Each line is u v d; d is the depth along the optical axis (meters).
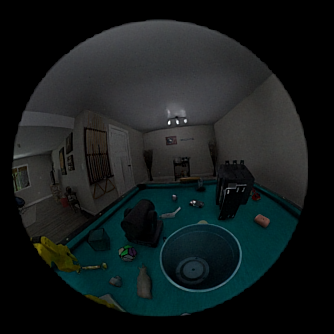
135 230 0.236
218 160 3.303
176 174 3.816
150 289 0.074
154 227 0.309
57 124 0.753
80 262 0.105
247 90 0.643
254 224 0.199
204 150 3.499
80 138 1.139
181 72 0.722
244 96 0.856
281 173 0.446
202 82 0.881
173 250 0.178
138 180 3.292
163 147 3.880
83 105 0.939
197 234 0.197
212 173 3.562
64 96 0.462
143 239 0.272
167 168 4.004
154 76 0.805
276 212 0.144
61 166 1.544
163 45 0.274
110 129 1.865
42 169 1.616
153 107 1.782
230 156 2.275
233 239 0.109
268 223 0.132
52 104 0.390
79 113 1.080
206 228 0.186
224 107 1.584
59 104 0.518
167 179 3.938
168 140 3.755
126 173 2.574
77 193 1.473
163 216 0.463
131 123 2.561
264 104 0.478
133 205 0.637
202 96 1.303
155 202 0.663
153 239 0.271
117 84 0.813
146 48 0.304
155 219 0.304
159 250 0.248
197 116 2.415
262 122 0.711
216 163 3.460
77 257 0.120
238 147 1.761
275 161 0.581
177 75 0.792
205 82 0.865
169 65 0.597
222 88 0.898
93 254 0.175
